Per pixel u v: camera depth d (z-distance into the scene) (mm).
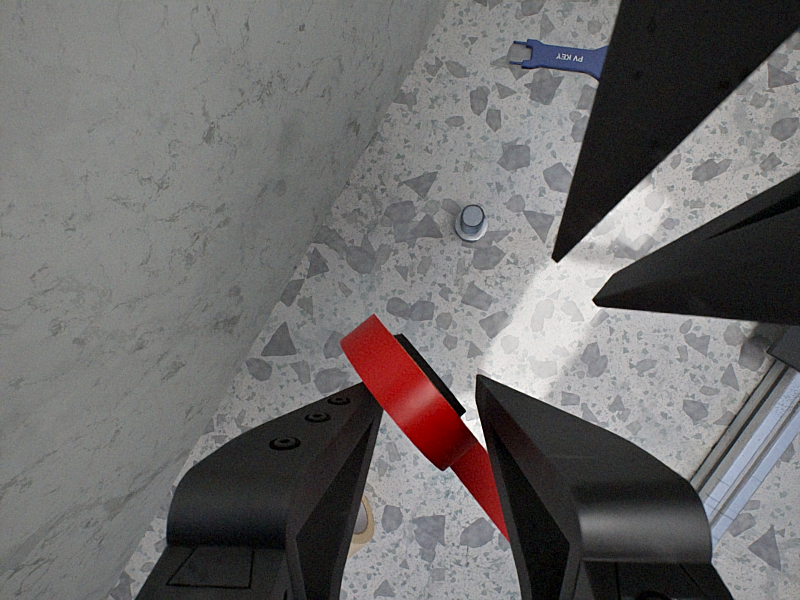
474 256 418
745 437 371
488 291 418
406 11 344
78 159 169
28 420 222
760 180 385
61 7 136
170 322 289
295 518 70
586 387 410
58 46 141
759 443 366
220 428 457
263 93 245
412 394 112
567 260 408
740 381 394
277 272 402
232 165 256
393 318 430
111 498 355
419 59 417
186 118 205
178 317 294
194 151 222
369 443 123
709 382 397
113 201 194
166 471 429
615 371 407
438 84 416
